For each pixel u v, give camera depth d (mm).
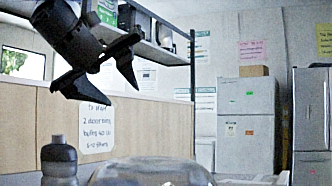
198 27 5007
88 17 483
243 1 4345
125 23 1572
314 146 3308
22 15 1132
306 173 3313
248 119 3746
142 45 1708
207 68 4879
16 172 763
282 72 4356
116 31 1423
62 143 539
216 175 1746
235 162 3762
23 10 1075
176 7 4709
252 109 3736
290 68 4307
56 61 6348
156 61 2195
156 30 1959
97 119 1114
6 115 749
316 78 3373
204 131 4806
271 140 3593
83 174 992
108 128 1172
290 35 4341
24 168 792
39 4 398
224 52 4779
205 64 4898
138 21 1626
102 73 5762
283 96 4320
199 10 4825
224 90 3916
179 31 2040
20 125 793
